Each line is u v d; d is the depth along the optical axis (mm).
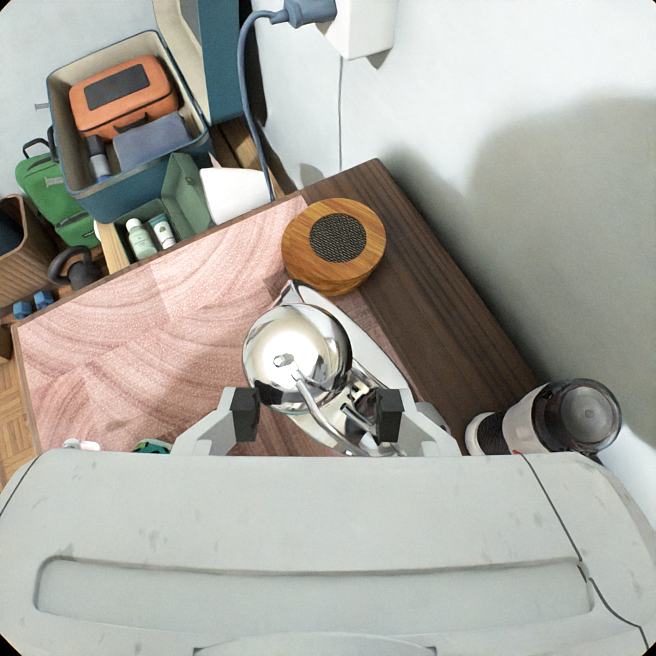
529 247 332
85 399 369
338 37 359
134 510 104
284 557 96
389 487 115
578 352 330
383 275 413
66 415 364
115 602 84
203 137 877
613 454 337
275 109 885
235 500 109
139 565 92
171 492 110
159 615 83
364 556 96
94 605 83
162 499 108
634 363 274
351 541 100
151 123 993
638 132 197
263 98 939
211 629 81
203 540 98
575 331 322
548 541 99
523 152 288
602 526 101
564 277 308
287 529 102
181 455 124
